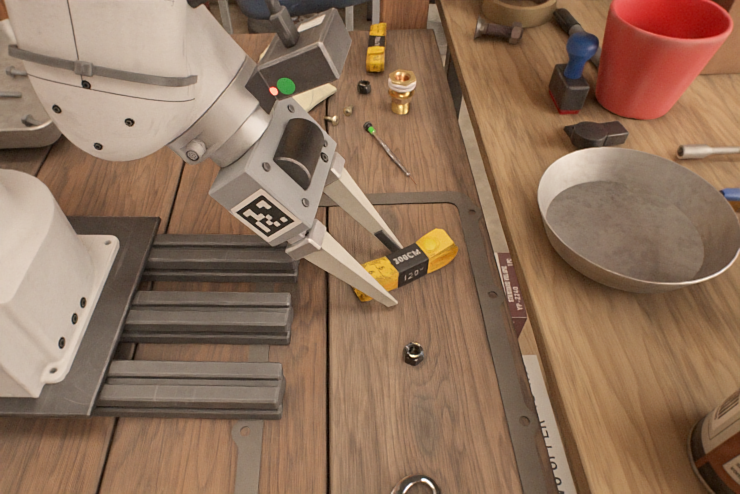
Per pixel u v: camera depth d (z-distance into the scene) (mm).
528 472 342
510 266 1130
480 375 388
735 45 577
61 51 229
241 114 309
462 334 411
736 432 286
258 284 443
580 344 381
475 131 561
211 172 538
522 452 350
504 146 527
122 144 263
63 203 511
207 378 360
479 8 718
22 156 558
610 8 511
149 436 362
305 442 358
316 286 443
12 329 315
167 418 370
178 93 259
